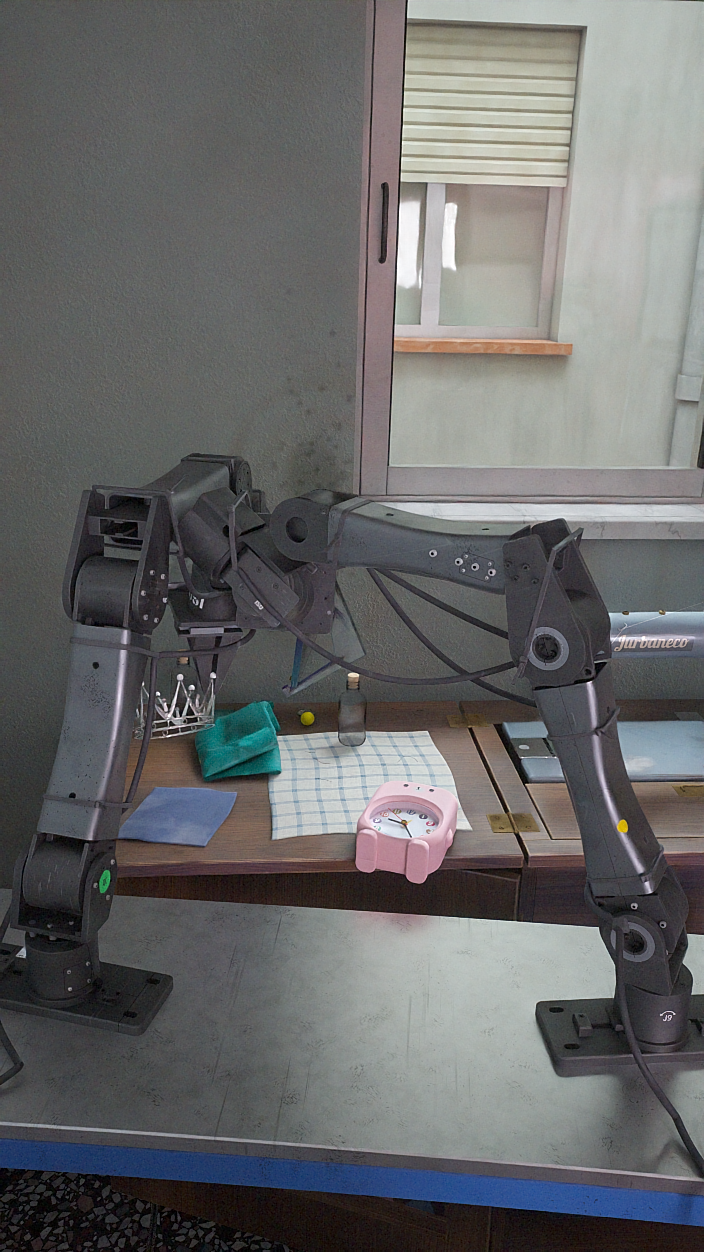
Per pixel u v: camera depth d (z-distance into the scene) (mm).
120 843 1225
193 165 1419
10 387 1493
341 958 1053
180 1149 844
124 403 1512
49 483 1541
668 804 1348
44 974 954
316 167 1432
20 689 1642
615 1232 1555
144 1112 861
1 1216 1645
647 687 1730
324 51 1388
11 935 1075
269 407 1531
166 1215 1651
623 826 892
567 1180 826
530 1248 1525
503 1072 913
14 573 1581
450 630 1669
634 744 1497
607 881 908
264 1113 863
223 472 1150
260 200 1439
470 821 1293
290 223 1452
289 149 1422
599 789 889
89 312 1468
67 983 959
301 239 1460
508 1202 839
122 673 971
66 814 957
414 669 1686
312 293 1484
